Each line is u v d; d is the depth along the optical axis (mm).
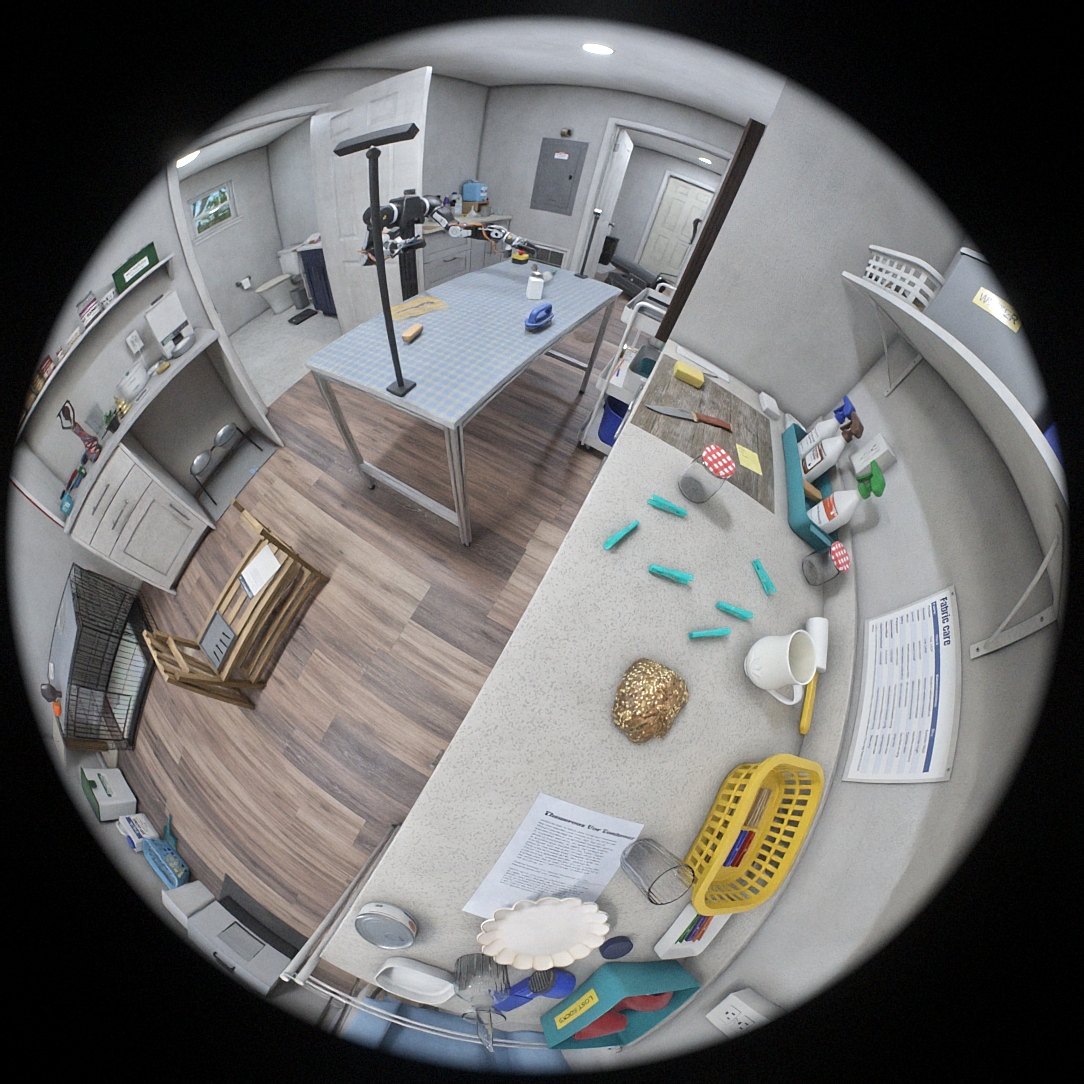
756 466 628
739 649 432
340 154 154
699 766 347
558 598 426
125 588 765
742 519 547
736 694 400
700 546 501
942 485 235
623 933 206
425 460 1576
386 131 133
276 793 770
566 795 316
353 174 635
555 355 1824
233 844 521
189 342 596
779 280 483
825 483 616
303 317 2124
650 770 341
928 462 275
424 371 756
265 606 877
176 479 1050
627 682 370
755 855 261
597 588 441
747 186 294
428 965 137
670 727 352
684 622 439
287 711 958
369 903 187
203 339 647
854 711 305
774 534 550
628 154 1290
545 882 253
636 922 218
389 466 1529
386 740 1013
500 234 882
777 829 281
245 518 810
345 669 1099
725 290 607
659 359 752
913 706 186
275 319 2153
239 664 902
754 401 777
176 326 513
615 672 394
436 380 745
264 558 935
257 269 1718
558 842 284
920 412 293
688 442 609
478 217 1660
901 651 258
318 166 525
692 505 536
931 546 252
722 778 339
